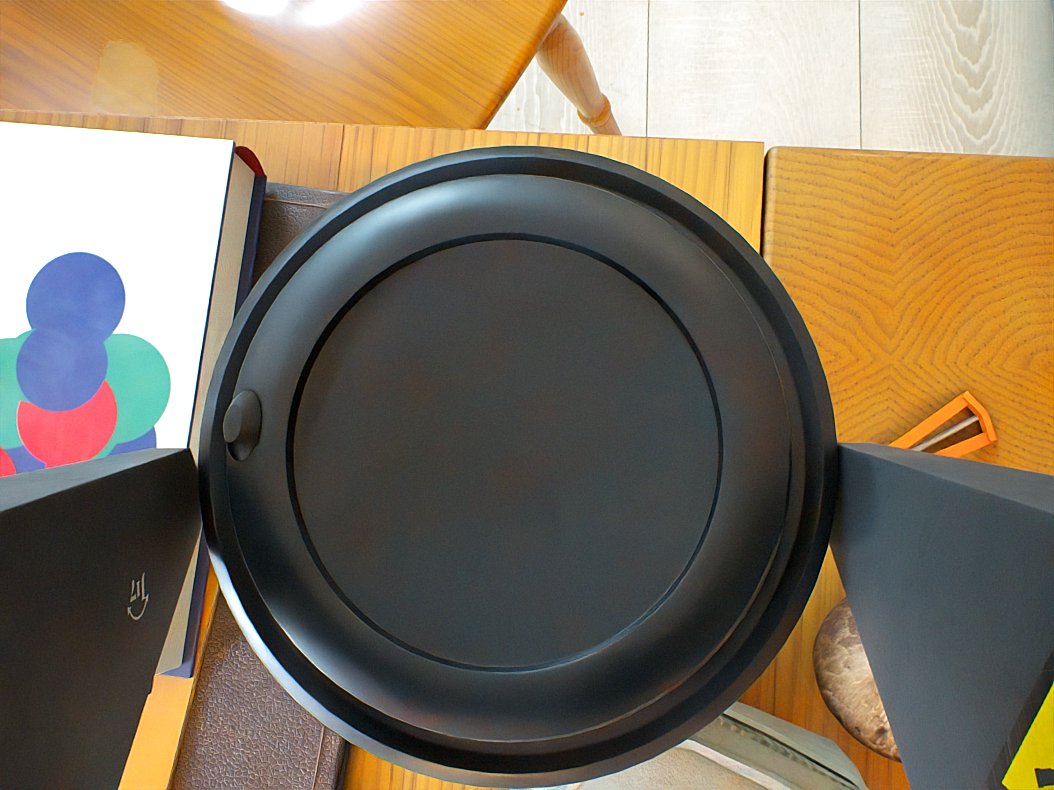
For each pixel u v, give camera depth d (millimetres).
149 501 109
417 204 115
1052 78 1054
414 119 624
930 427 267
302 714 263
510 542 111
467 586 111
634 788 195
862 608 113
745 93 1077
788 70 1077
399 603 111
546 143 291
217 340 264
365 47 630
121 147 256
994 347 274
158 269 251
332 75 628
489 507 112
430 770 117
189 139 255
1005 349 273
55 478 96
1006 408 271
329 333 115
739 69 1081
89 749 93
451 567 111
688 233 124
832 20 1081
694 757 197
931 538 95
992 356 273
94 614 94
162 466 113
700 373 112
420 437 113
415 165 127
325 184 295
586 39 1099
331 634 108
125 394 247
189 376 246
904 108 1061
